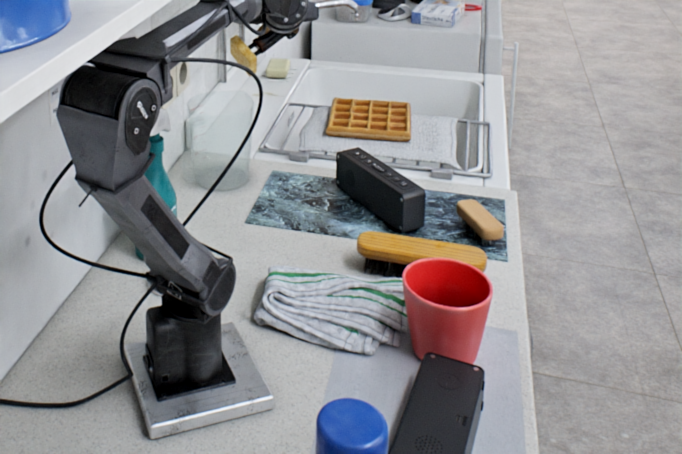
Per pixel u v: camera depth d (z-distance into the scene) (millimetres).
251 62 1214
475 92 1982
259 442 922
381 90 2065
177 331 962
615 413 2201
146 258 931
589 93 4345
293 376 1020
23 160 1048
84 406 980
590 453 2076
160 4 740
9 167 1017
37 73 536
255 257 1271
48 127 1106
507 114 4096
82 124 796
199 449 914
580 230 3056
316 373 1024
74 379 1024
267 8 986
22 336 1075
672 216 3147
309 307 1107
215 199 1448
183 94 1625
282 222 1365
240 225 1363
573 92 4363
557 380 2316
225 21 926
